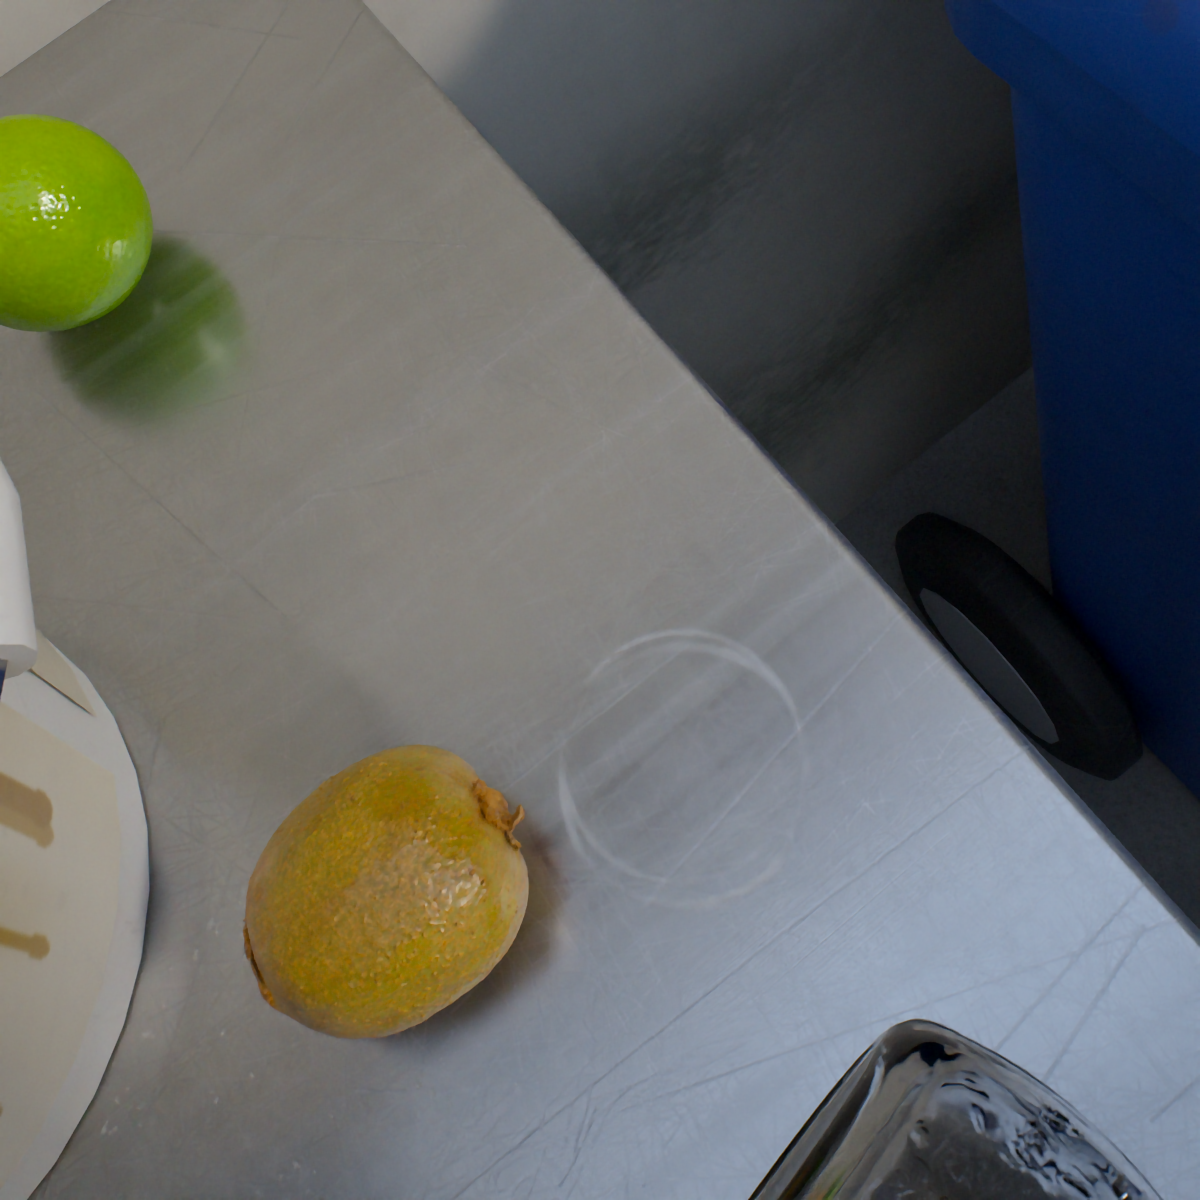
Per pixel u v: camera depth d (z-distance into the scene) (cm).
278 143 44.8
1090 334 62.7
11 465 41.7
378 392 40.2
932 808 32.6
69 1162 33.2
